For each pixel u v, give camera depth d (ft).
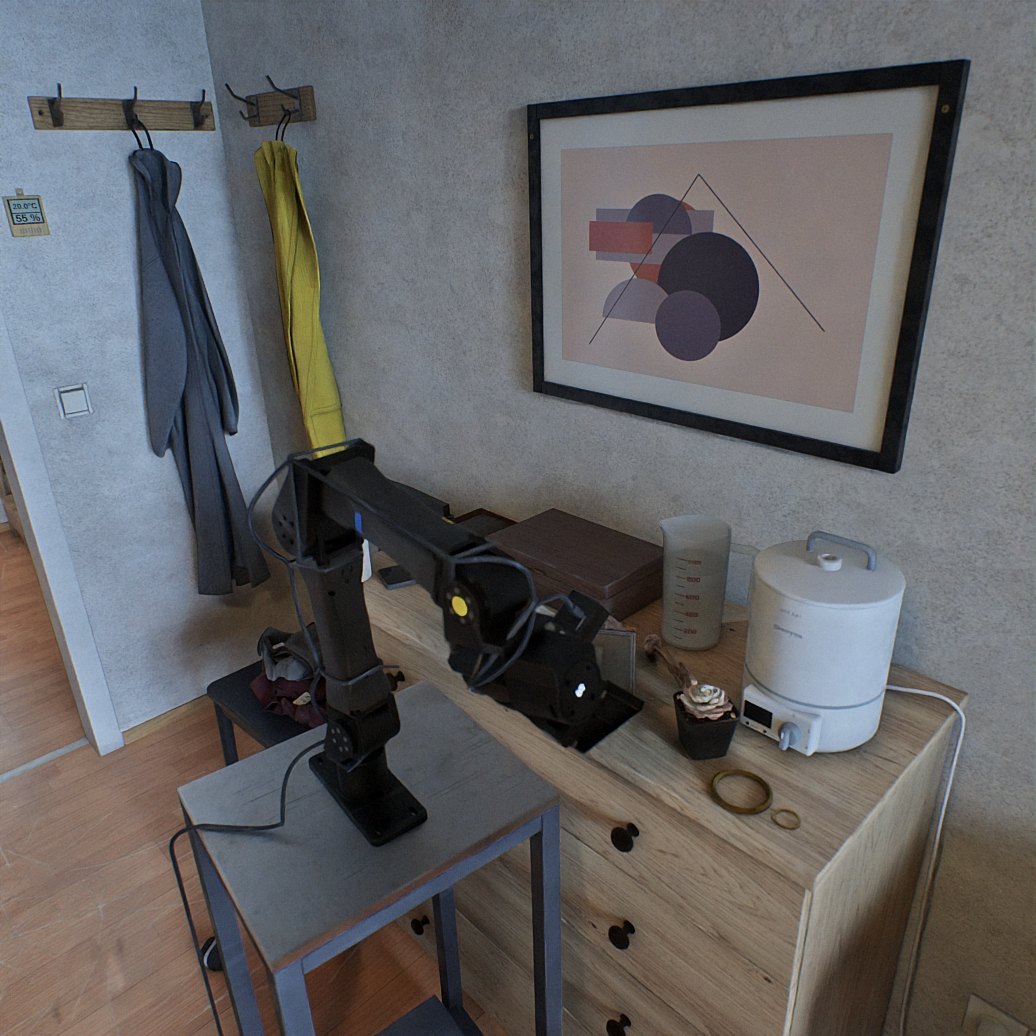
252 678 6.385
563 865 3.940
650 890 3.510
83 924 6.076
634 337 4.466
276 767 3.486
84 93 6.312
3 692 8.877
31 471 6.725
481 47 4.690
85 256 6.623
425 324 5.845
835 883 3.086
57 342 6.649
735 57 3.644
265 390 7.994
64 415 6.806
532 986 4.549
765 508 4.246
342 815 3.214
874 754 3.324
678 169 3.964
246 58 6.473
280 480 8.365
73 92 6.260
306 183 6.395
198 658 8.349
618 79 4.107
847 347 3.626
